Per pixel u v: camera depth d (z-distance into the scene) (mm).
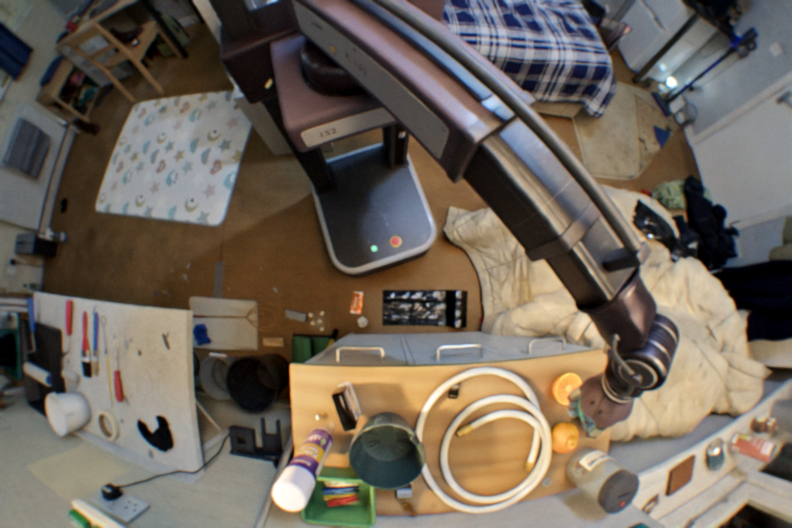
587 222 229
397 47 252
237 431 763
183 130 1606
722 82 1148
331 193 1269
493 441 540
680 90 1480
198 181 1538
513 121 247
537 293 1092
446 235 1436
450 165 296
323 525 478
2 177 919
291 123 410
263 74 515
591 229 238
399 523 498
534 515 468
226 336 1380
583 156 1587
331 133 460
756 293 690
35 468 271
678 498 408
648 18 1319
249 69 486
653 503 408
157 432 555
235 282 1450
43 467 295
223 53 430
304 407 552
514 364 569
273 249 1481
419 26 227
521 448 536
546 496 529
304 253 1479
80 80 1437
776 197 893
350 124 454
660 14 1188
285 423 1061
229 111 1622
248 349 1375
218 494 519
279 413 1166
